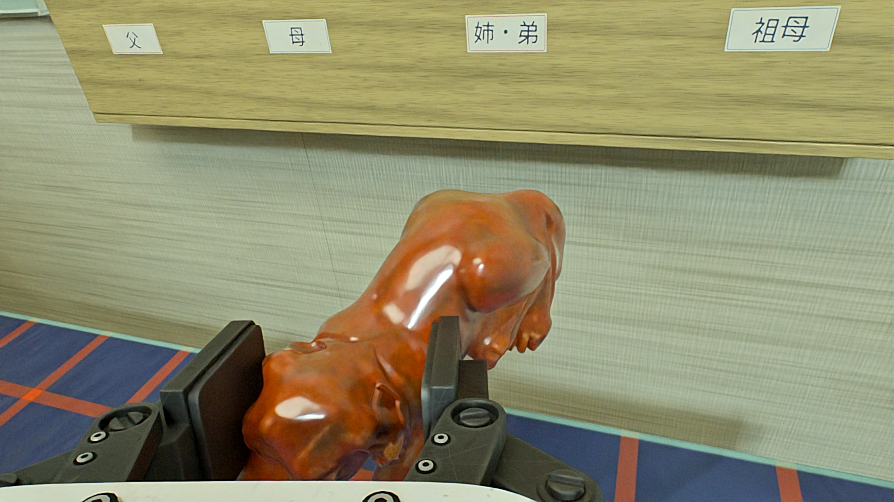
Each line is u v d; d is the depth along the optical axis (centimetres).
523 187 46.0
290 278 61.2
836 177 38.0
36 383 43.1
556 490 9.2
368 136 48.2
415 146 47.3
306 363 14.0
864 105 30.3
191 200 59.6
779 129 32.3
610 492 31.5
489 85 36.4
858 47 29.0
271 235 58.5
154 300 71.7
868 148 31.4
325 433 12.9
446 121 38.8
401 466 18.0
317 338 16.5
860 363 44.8
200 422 12.0
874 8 28.0
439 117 38.8
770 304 44.5
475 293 15.8
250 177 55.1
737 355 48.1
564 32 33.2
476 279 15.6
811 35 29.4
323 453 13.1
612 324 50.6
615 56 33.0
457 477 9.1
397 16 36.0
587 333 52.0
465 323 16.7
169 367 43.3
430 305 15.8
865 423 47.6
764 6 29.4
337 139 49.4
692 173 41.0
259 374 15.2
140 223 64.4
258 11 38.9
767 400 49.5
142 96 46.5
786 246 41.6
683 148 34.6
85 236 69.1
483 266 15.5
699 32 31.0
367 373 14.4
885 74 29.3
